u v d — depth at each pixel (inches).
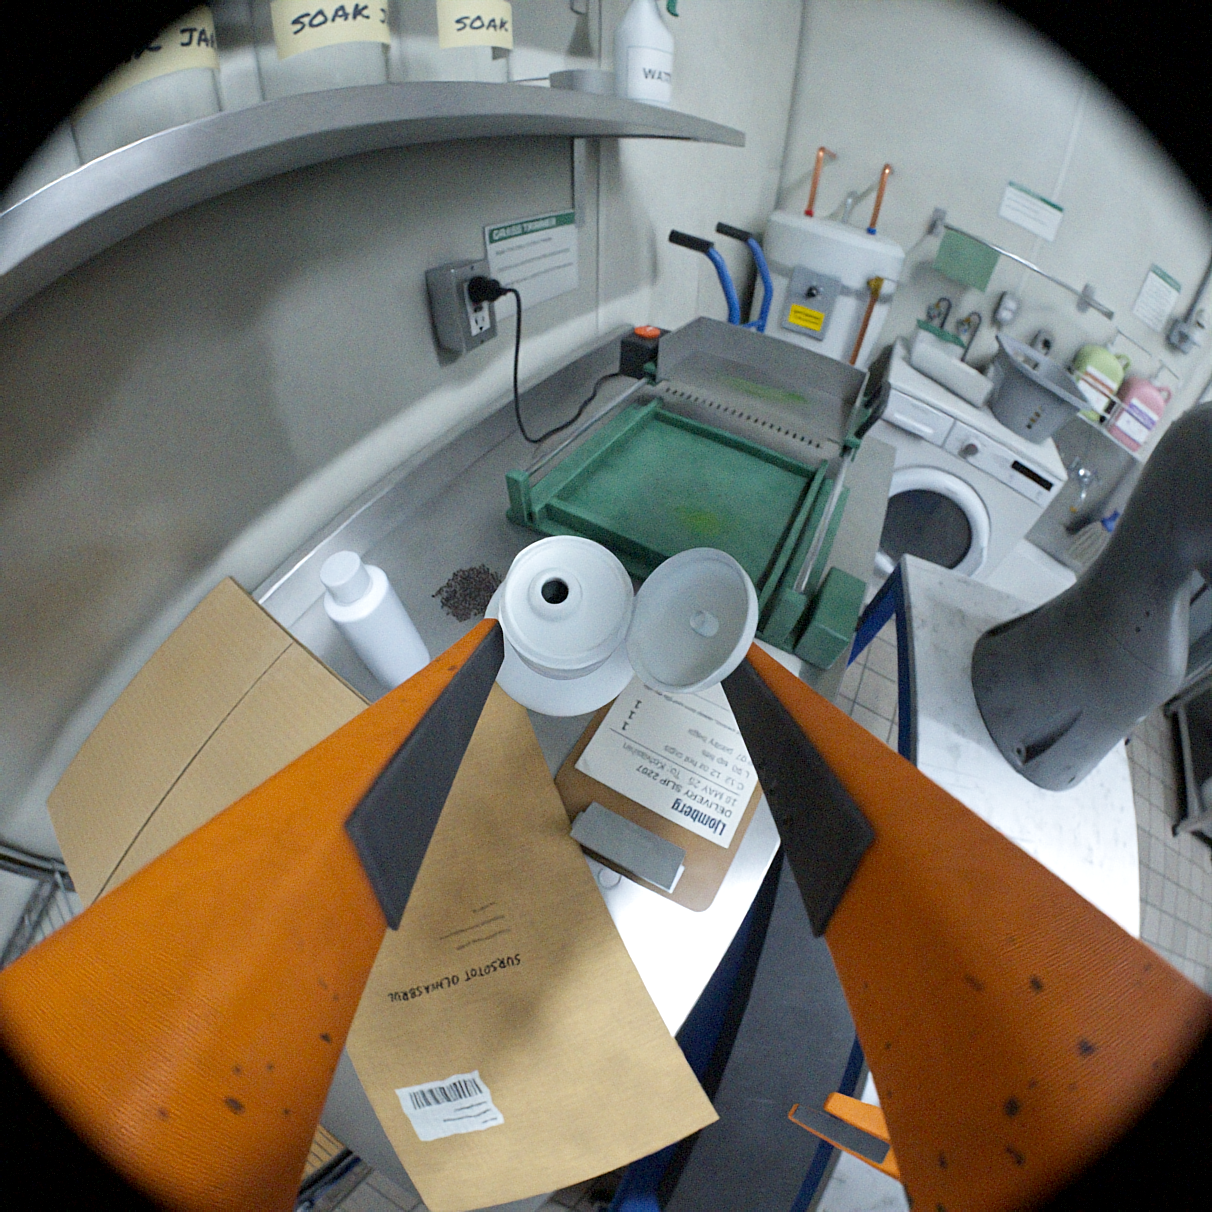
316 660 12.61
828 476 25.25
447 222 15.73
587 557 3.81
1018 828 13.48
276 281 11.38
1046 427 33.09
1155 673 9.17
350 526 19.49
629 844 13.50
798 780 2.15
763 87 27.07
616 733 16.11
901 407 40.83
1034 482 35.80
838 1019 25.25
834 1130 5.65
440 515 22.68
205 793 9.80
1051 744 13.45
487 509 22.89
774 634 17.71
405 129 7.13
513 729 15.80
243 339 11.61
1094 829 12.76
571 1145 8.14
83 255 4.47
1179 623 8.50
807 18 21.90
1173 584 8.27
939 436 40.23
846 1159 7.21
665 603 3.82
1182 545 7.49
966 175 28.98
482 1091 9.04
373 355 16.98
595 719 16.47
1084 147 15.66
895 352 45.13
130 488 10.34
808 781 2.03
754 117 29.56
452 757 2.69
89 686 10.84
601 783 15.13
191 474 12.36
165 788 9.67
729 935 12.28
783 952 28.99
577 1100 9.06
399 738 2.09
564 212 20.74
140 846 8.55
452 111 6.34
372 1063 9.17
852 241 34.13
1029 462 34.99
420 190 13.57
